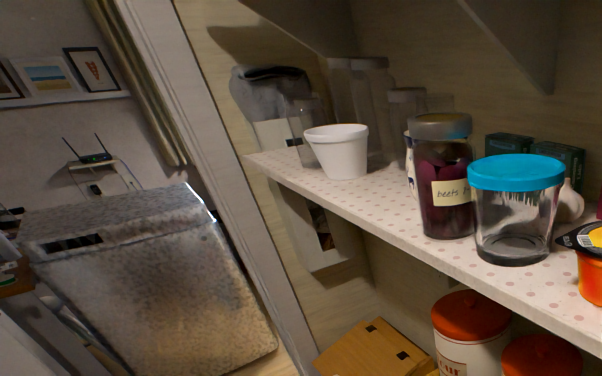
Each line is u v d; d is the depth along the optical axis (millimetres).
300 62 967
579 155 508
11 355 1391
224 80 887
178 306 1959
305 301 1287
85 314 1758
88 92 2443
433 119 411
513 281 394
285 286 1198
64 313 2325
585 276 342
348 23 805
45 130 2406
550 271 409
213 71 868
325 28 782
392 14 716
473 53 621
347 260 1319
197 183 3040
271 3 710
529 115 597
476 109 671
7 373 1290
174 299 1933
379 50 792
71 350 1943
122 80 2522
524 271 410
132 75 2436
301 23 753
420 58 715
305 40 770
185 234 1841
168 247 1816
